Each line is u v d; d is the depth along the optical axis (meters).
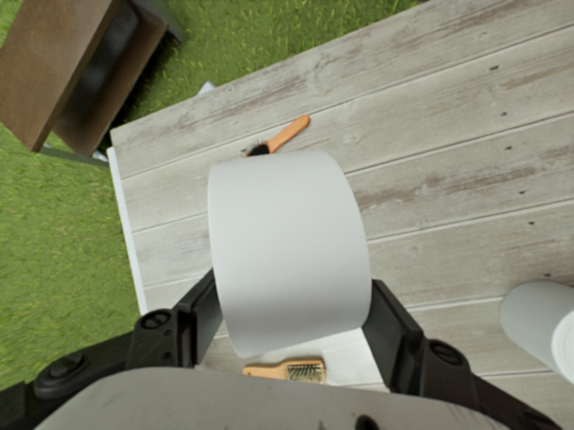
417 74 0.452
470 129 0.433
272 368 0.514
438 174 0.446
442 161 0.444
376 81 0.470
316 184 0.099
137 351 0.056
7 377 1.823
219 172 0.105
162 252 0.590
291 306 0.089
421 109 0.451
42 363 1.726
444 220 0.445
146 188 0.599
